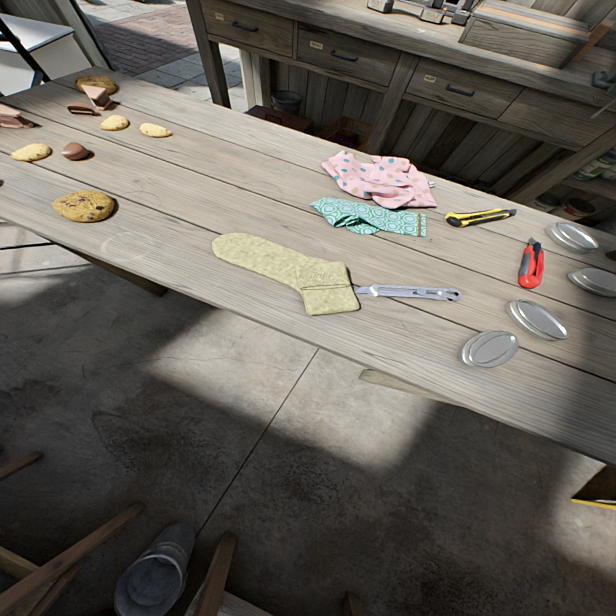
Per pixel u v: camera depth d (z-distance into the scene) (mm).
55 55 1060
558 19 756
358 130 1452
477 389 299
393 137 1441
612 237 460
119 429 906
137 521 796
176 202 391
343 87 1367
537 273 381
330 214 390
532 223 455
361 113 1457
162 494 833
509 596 803
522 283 376
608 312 376
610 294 380
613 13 842
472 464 970
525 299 345
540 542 877
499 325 345
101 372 988
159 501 824
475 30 729
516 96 794
